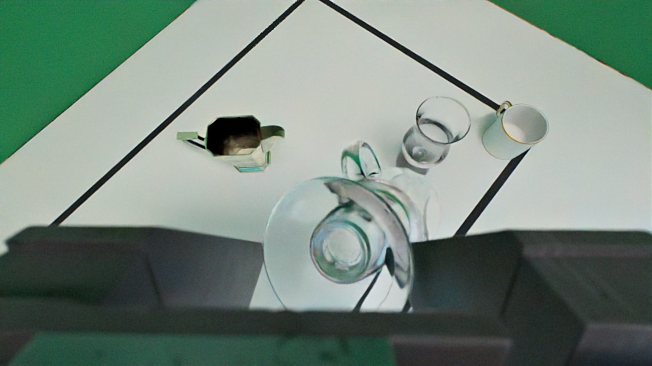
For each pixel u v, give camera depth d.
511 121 0.459
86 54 0.497
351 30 0.546
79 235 0.054
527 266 0.050
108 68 0.539
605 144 0.458
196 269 0.073
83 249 0.053
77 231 0.055
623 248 0.050
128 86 0.535
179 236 0.064
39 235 0.054
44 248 0.053
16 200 0.480
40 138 0.512
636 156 0.450
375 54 0.528
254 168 0.468
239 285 0.107
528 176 0.449
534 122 0.430
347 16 0.556
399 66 0.518
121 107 0.522
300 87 0.516
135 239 0.052
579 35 0.493
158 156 0.490
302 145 0.483
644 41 0.441
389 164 0.466
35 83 0.467
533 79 0.497
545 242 0.051
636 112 0.471
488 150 0.459
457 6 0.550
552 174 0.448
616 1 0.428
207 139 0.394
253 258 0.126
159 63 0.546
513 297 0.054
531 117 0.430
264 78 0.525
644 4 0.411
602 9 0.446
